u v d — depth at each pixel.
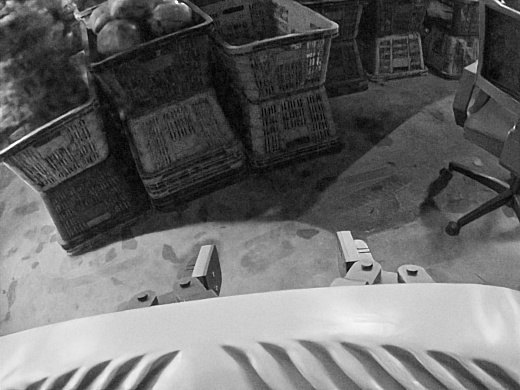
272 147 1.740
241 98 1.588
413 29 1.725
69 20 1.497
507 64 0.878
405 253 1.615
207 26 1.078
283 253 1.682
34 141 1.229
